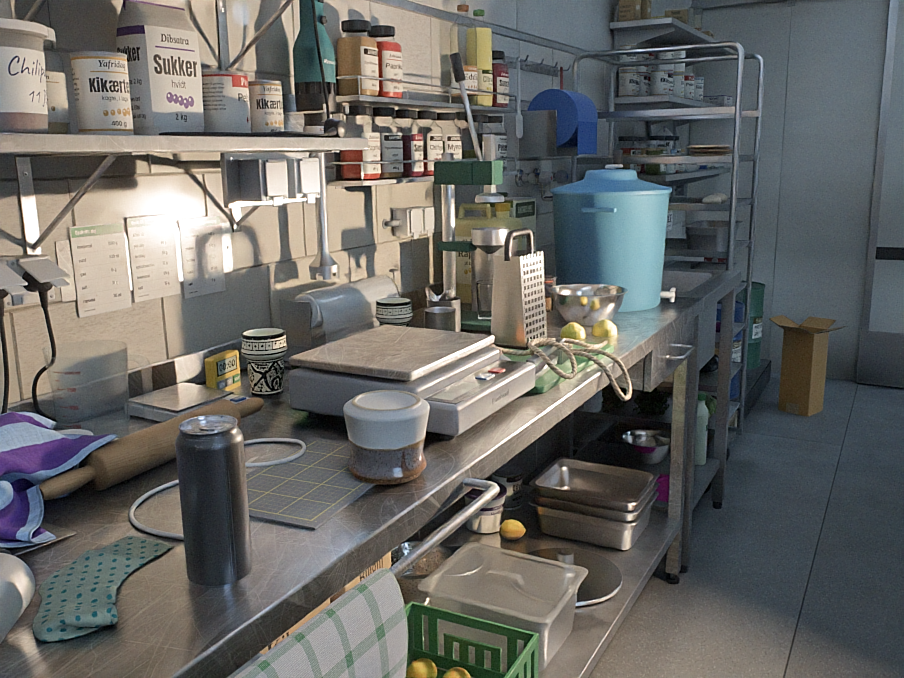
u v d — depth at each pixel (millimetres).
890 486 3322
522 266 1757
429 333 1534
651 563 2286
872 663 2188
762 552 2799
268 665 727
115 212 1449
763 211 4887
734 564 2721
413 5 2224
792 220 4821
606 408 3458
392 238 2234
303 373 1365
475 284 2246
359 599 840
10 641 761
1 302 1202
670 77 3651
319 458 1197
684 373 2456
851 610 2440
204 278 1641
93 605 813
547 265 3135
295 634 771
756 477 3437
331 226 1994
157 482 1128
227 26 1636
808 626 2362
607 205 2185
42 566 900
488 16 2606
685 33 3738
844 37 4517
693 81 3905
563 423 3378
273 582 858
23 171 1289
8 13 1246
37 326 1338
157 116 1360
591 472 2600
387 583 881
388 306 1794
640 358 1901
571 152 3031
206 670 740
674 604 2489
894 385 4648
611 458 3126
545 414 1410
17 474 1020
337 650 794
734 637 2315
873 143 4548
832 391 4625
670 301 2327
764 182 4854
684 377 2458
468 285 2409
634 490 2538
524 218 2524
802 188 4762
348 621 816
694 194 5058
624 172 2255
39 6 1201
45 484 1028
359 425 1081
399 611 885
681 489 2531
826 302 4819
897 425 4044
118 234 1454
